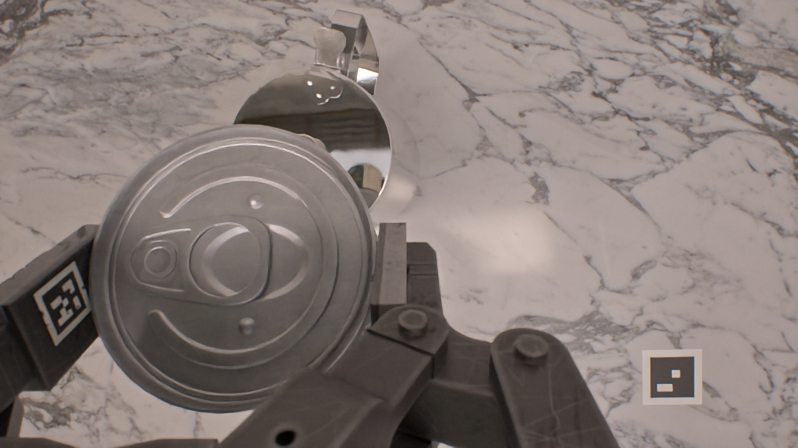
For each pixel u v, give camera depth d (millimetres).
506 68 478
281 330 108
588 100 474
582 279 489
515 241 492
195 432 543
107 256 114
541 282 493
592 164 479
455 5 477
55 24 515
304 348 107
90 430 554
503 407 67
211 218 114
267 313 109
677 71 464
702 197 472
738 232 472
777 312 475
